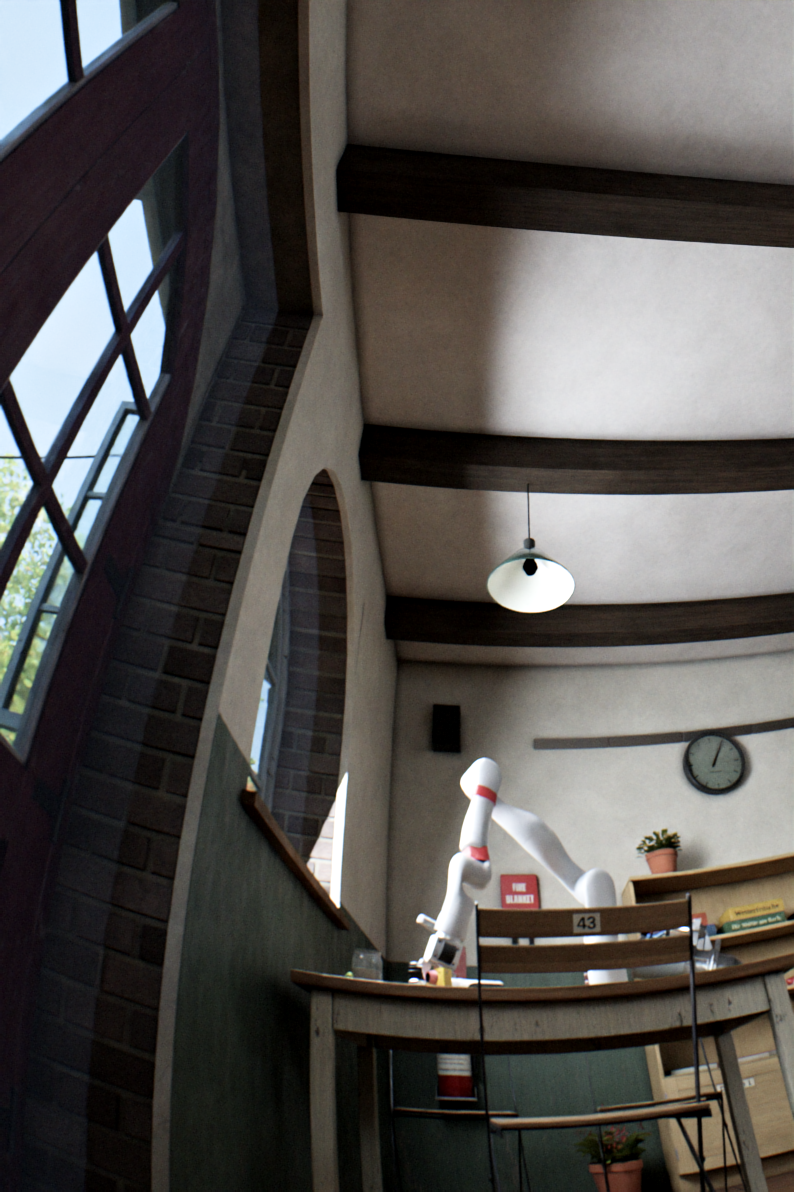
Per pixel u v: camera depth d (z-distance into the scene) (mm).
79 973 478
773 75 2482
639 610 3498
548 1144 1468
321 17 1836
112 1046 405
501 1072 1731
